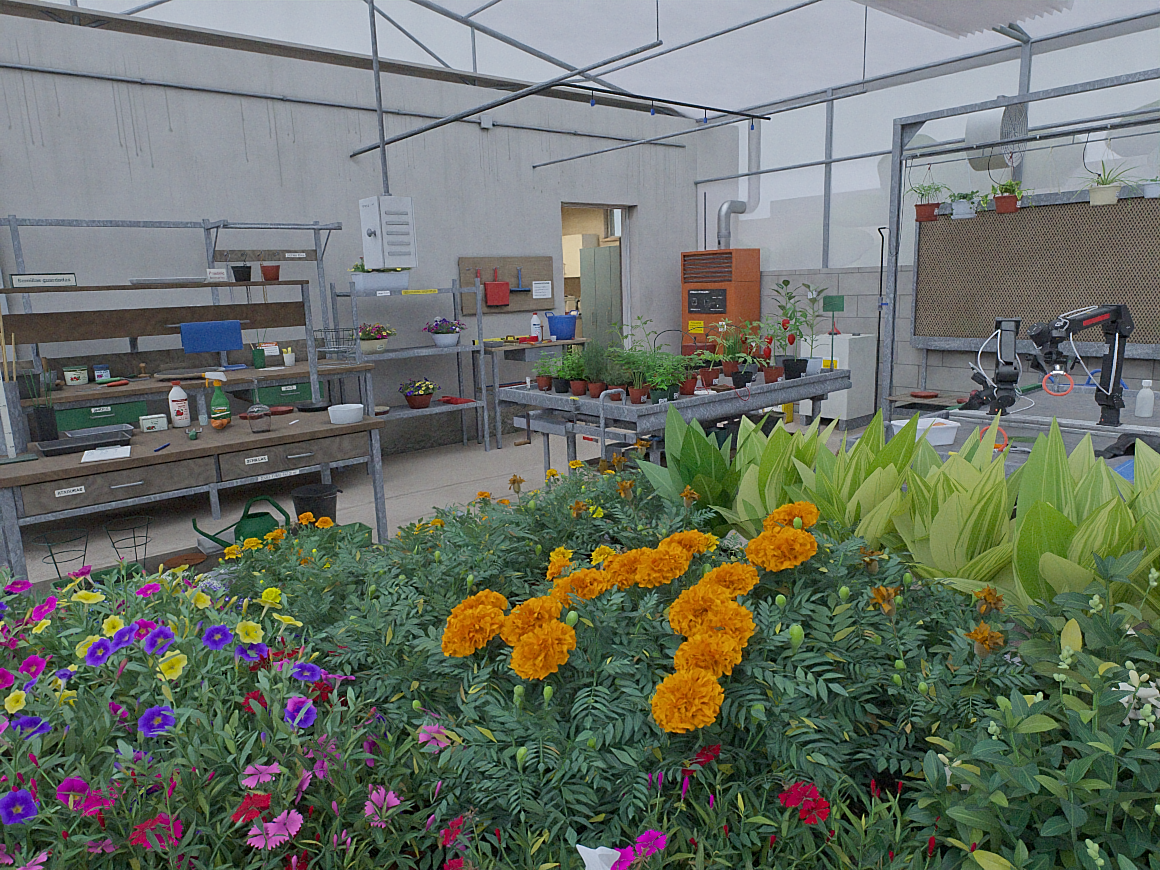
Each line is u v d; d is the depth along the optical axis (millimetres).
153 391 4387
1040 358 2725
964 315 6159
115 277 4966
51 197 4698
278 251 5331
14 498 2585
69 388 4464
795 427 6927
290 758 940
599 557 1287
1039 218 5644
